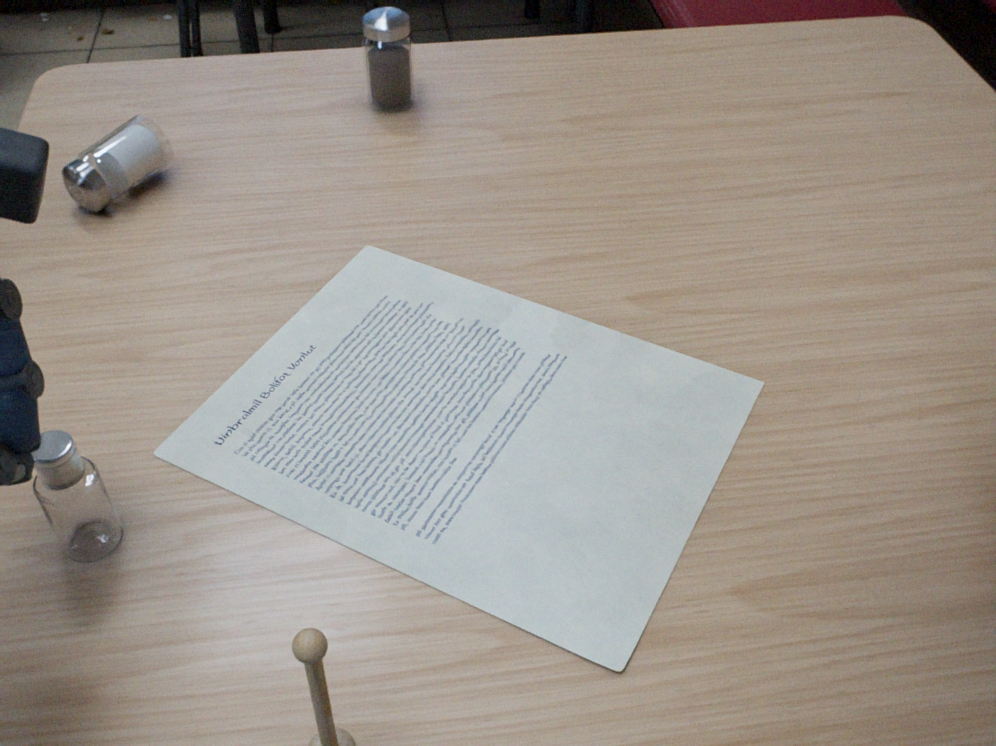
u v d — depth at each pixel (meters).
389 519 0.512
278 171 0.740
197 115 0.797
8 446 0.406
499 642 0.462
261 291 0.642
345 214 0.702
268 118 0.794
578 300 0.636
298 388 0.579
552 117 0.795
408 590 0.482
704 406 0.569
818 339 0.610
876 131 0.781
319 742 0.401
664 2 1.613
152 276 0.653
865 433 0.555
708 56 0.868
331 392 0.576
